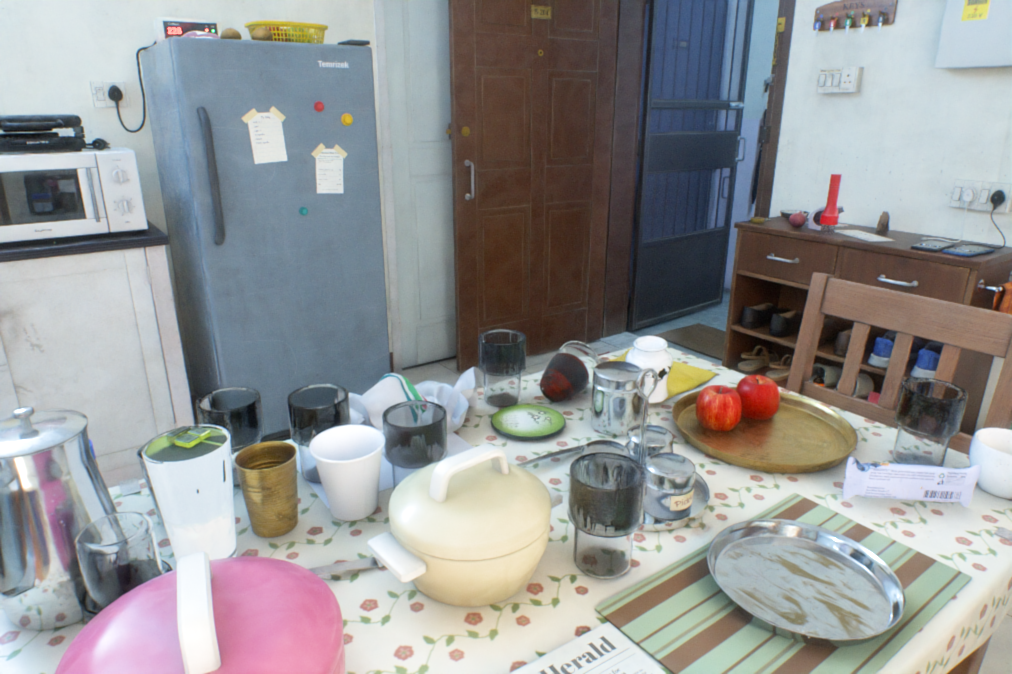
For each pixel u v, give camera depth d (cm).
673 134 365.7
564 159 326.4
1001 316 120.4
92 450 77.6
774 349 282.9
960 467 92.4
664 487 78.9
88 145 214.2
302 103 203.9
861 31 227.2
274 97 198.7
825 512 81.7
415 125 302.9
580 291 355.7
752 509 82.9
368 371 243.2
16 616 62.3
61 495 60.9
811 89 249.2
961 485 81.4
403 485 70.7
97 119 230.9
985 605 68.7
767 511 82.0
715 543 73.4
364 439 84.0
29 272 194.5
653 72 342.5
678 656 60.0
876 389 247.1
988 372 216.3
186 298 241.4
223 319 208.0
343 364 236.6
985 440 88.9
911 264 201.3
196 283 218.5
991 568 71.7
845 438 100.4
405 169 305.5
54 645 61.2
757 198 277.1
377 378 246.3
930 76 215.4
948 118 213.6
